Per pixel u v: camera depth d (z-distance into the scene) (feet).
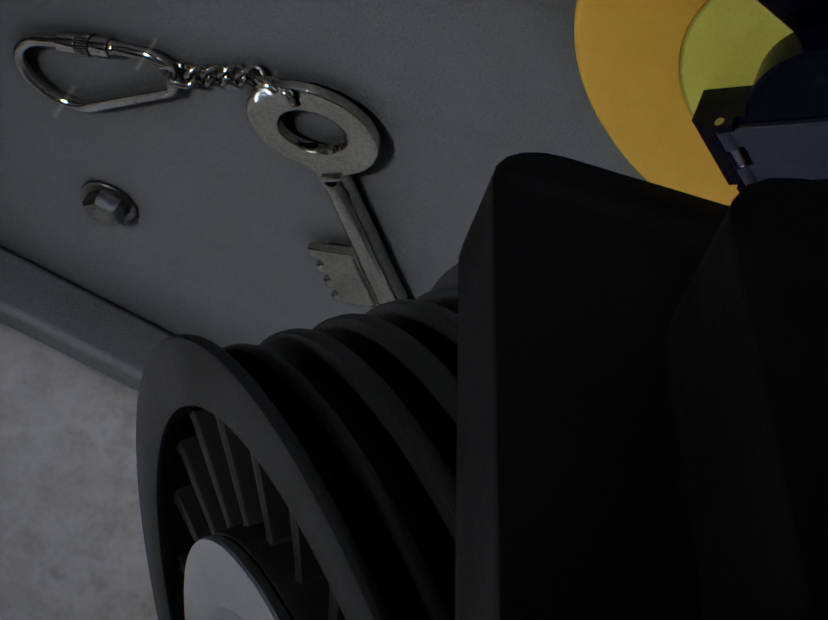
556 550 0.225
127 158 1.678
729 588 0.219
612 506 0.236
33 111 1.673
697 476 0.241
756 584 0.212
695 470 0.242
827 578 0.200
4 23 1.574
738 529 0.222
